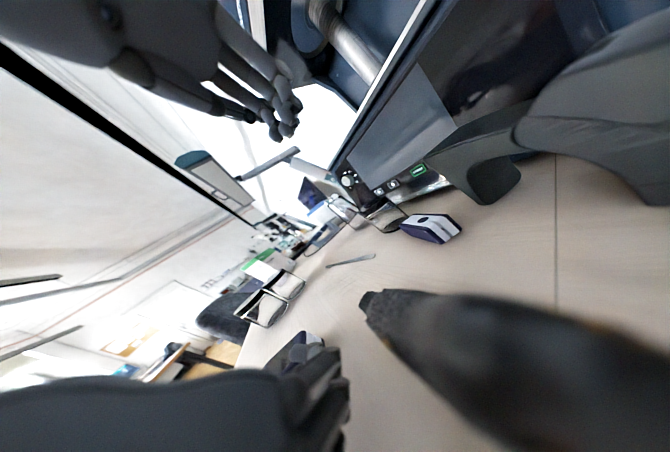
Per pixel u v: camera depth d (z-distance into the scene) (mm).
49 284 2329
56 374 2575
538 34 101
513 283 80
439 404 63
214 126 1309
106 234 2266
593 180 96
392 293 75
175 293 3579
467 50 124
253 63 87
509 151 93
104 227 2145
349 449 69
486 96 133
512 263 88
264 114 116
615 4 84
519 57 111
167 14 61
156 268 3521
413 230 157
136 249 3049
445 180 208
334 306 174
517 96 122
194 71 83
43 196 1432
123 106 1294
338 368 71
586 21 89
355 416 78
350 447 70
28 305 2395
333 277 244
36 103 1016
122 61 62
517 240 97
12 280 1466
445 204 198
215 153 1961
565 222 87
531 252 86
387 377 83
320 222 652
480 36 116
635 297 53
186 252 3800
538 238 90
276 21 208
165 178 2146
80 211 1759
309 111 688
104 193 1771
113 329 3094
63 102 484
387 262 176
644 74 51
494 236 111
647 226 65
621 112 58
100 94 1162
